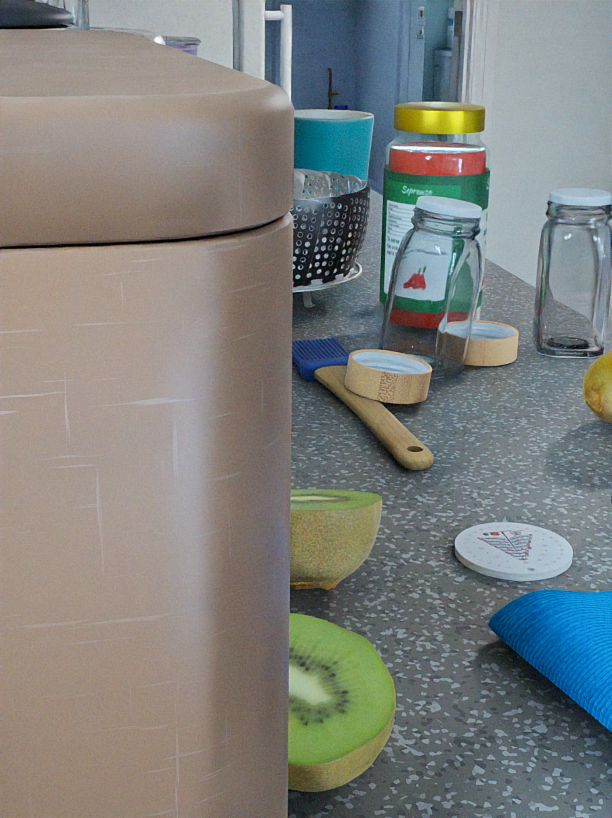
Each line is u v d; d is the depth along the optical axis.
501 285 0.990
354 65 6.624
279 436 0.213
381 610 0.476
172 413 0.193
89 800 0.212
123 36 0.360
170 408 0.193
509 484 0.597
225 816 0.224
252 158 0.189
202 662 0.210
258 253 0.195
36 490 0.191
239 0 2.363
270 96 0.194
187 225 0.184
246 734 0.222
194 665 0.209
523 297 0.953
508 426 0.676
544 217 3.927
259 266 0.196
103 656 0.203
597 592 0.473
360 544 0.473
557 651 0.421
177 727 0.212
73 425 0.189
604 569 0.512
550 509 0.570
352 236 0.887
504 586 0.496
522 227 3.921
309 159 1.097
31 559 0.195
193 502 0.200
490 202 3.869
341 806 0.363
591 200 0.761
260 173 0.192
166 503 0.198
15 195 0.176
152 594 0.202
